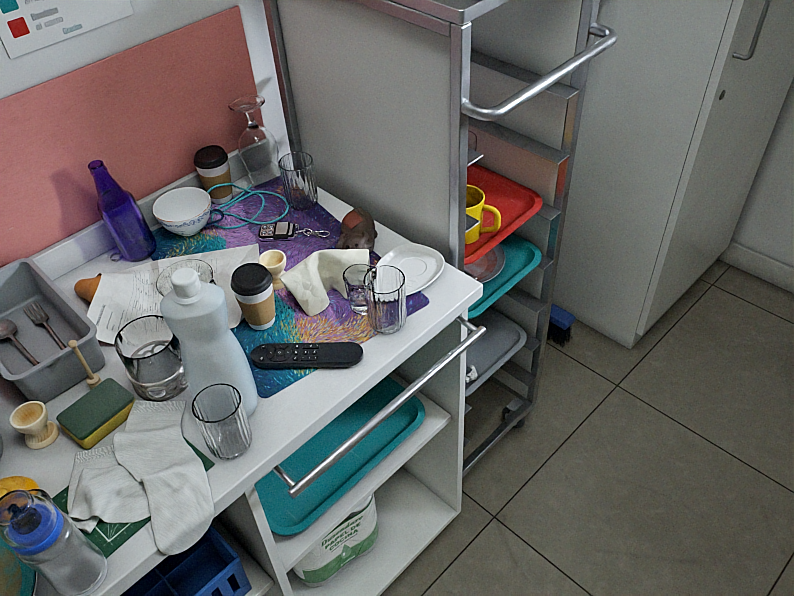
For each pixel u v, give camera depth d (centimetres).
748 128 195.6
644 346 228.3
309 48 127.4
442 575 178.3
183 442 101.6
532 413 211.8
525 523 187.1
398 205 134.1
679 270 215.9
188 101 132.5
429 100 112.0
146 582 128.7
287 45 131.8
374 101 122.2
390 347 113.5
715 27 154.2
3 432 105.4
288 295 122.9
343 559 166.2
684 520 185.8
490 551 182.2
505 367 192.1
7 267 119.7
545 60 132.0
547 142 142.3
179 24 124.6
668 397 213.7
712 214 212.1
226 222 138.3
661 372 220.5
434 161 119.3
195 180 140.8
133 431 103.4
